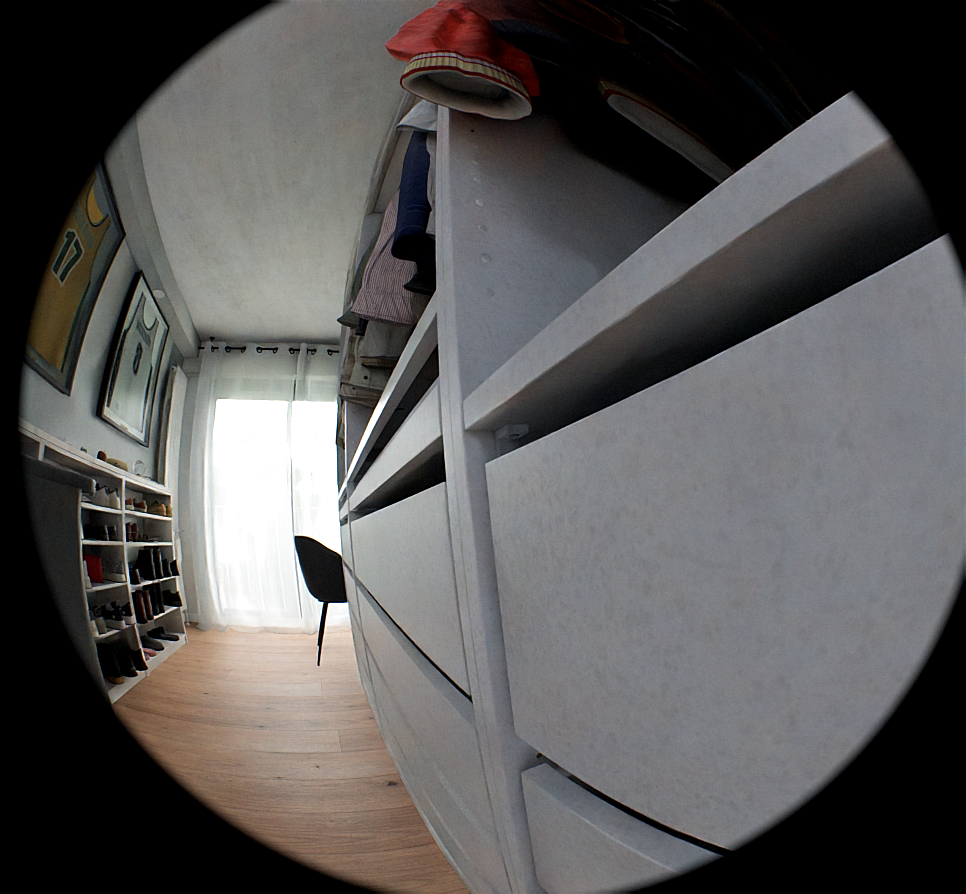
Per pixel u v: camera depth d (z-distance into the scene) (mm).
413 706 405
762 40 170
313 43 726
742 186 66
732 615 73
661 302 101
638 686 96
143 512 1383
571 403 191
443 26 251
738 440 78
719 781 57
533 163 337
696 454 89
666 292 95
